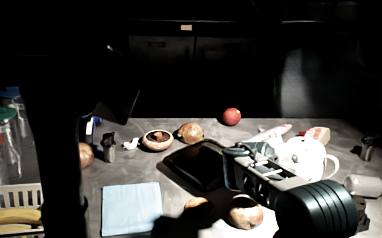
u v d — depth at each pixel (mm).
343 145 1554
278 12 3382
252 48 2758
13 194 1137
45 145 436
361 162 1457
